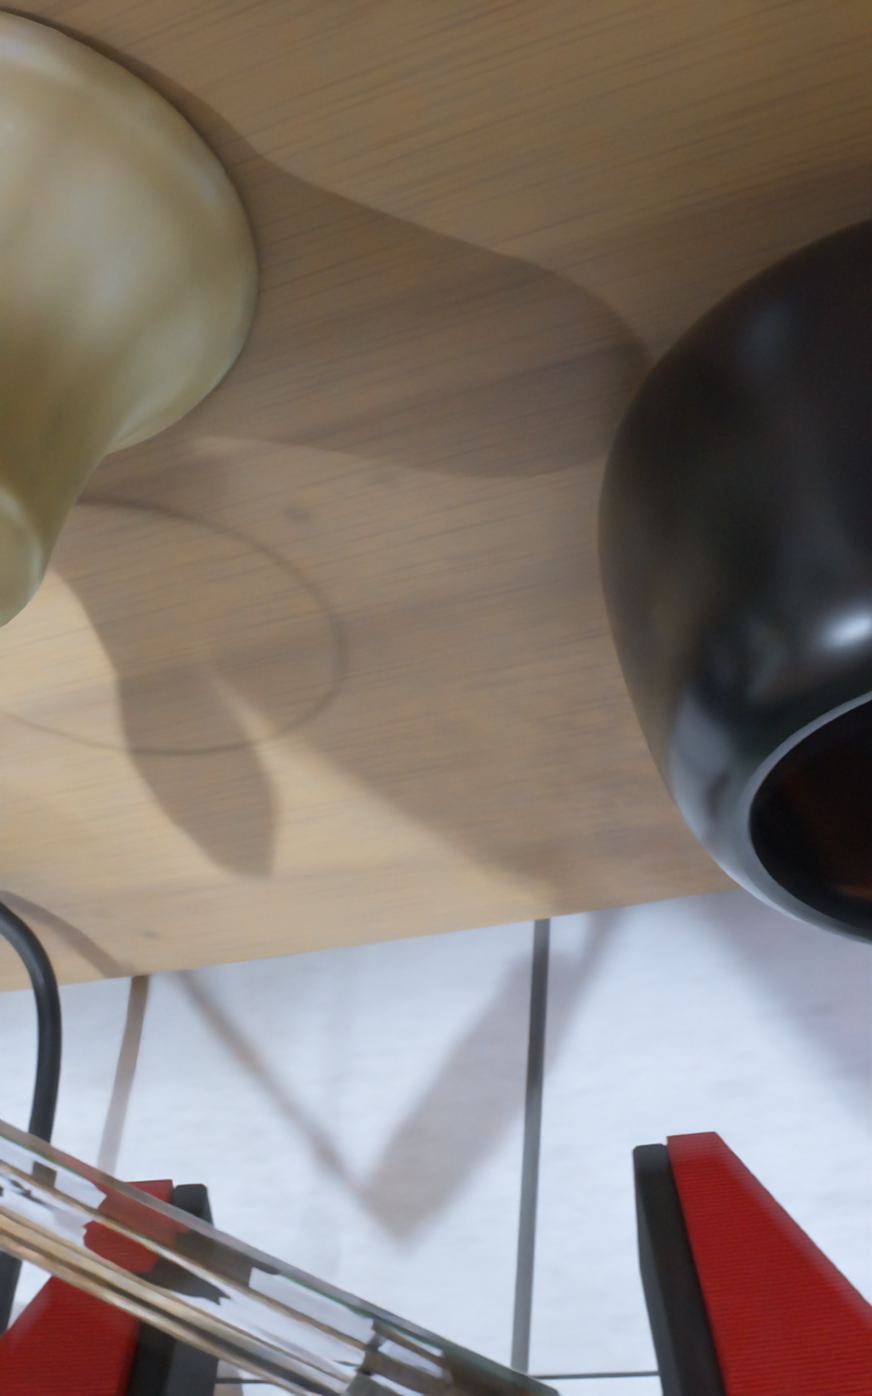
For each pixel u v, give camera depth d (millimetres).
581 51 194
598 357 236
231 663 308
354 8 191
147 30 196
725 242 216
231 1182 407
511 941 408
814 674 188
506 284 226
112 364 209
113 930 410
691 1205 86
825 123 198
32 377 196
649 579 212
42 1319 82
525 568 277
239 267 220
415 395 245
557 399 243
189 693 318
